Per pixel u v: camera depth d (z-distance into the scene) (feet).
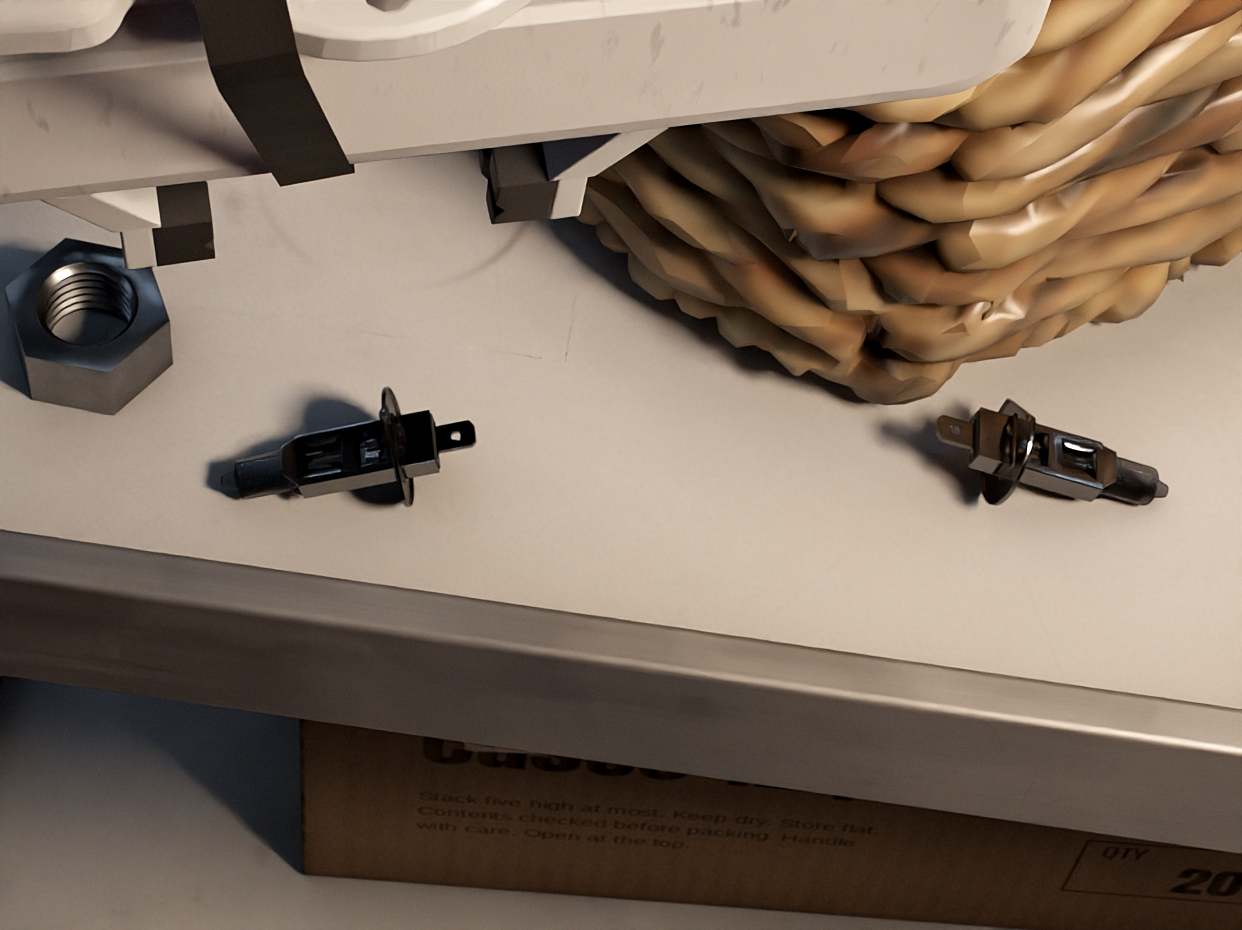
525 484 1.930
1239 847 1.932
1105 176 1.838
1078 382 2.016
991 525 1.948
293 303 1.988
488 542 1.904
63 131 1.275
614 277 2.025
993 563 1.932
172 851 2.960
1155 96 1.769
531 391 1.969
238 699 1.913
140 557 1.821
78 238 2.000
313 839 2.876
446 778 2.745
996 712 1.822
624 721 1.877
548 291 2.014
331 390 1.954
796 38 1.319
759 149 1.819
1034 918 2.967
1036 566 1.934
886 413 1.987
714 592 1.900
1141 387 2.019
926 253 1.836
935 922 2.990
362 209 2.036
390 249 2.020
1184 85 1.768
